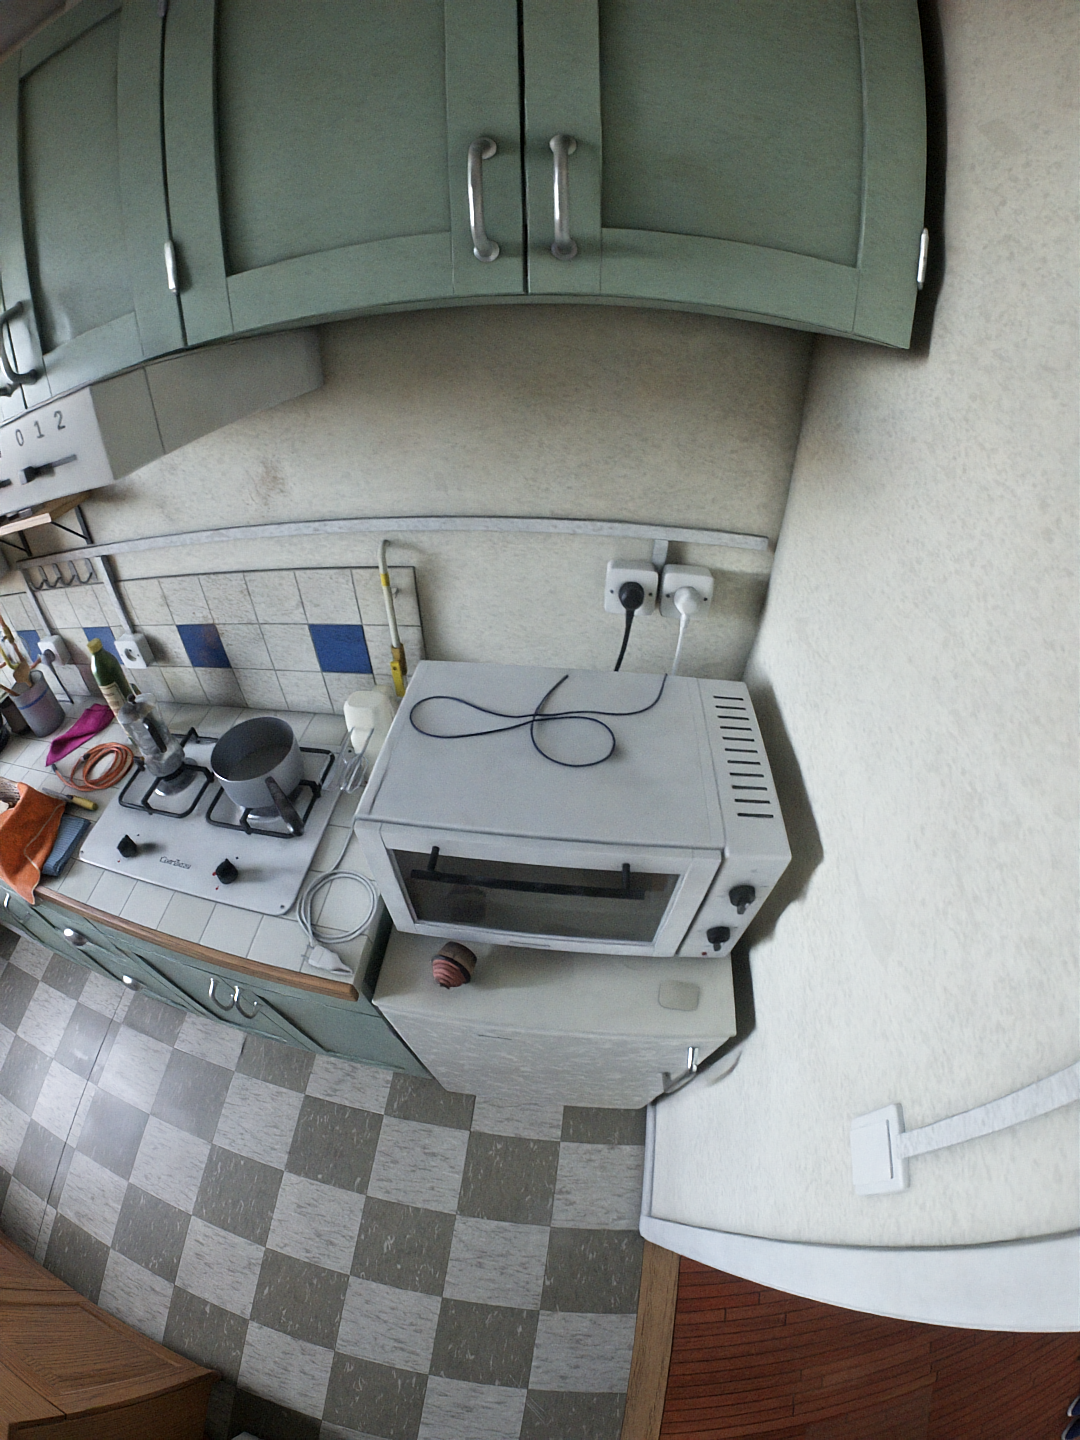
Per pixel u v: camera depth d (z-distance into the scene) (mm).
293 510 849
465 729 728
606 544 837
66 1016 1316
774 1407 498
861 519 505
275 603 978
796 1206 407
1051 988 197
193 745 1086
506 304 601
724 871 586
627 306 584
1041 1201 129
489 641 995
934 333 308
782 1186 455
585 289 351
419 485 803
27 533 901
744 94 207
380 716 893
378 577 918
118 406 336
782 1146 494
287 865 863
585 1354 718
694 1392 589
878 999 397
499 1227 1008
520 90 231
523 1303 841
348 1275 874
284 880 840
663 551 818
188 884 823
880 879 439
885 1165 285
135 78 168
